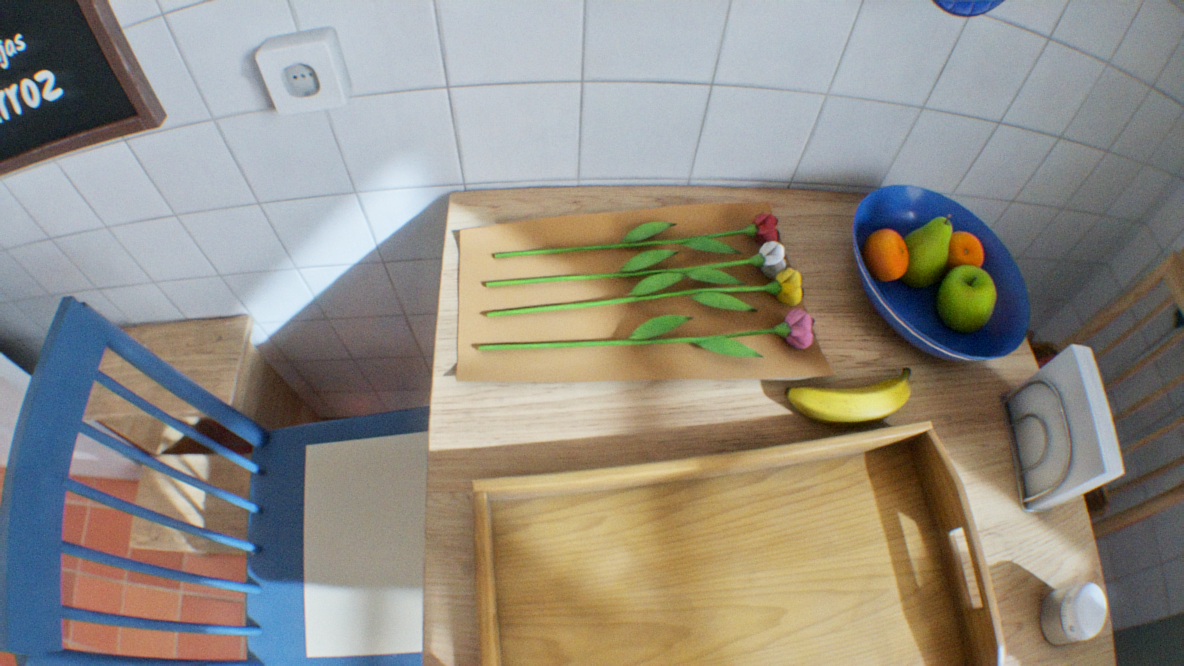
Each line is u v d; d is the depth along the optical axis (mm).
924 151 641
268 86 485
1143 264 760
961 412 533
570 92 571
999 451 508
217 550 898
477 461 505
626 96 579
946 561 436
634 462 507
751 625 422
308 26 465
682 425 527
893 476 488
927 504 472
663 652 412
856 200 697
